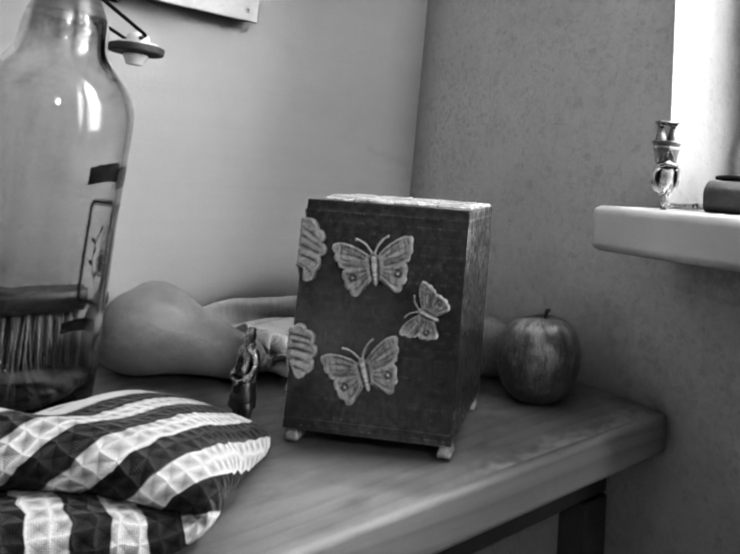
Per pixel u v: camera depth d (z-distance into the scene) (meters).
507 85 0.639
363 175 0.693
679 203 0.469
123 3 0.536
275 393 0.439
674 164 0.411
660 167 0.411
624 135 0.525
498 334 0.500
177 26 0.565
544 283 0.566
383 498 0.306
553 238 0.566
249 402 0.370
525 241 0.590
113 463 0.242
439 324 0.357
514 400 0.460
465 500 0.322
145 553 0.233
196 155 0.572
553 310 0.554
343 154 0.677
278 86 0.629
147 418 0.277
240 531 0.270
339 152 0.673
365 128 0.697
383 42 0.718
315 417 0.357
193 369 0.444
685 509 0.442
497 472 0.343
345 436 0.376
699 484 0.437
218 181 0.585
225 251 0.586
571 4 0.591
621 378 0.494
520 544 0.543
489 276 0.618
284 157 0.630
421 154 0.729
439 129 0.711
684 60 0.514
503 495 0.340
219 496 0.255
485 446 0.376
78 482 0.238
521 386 0.442
